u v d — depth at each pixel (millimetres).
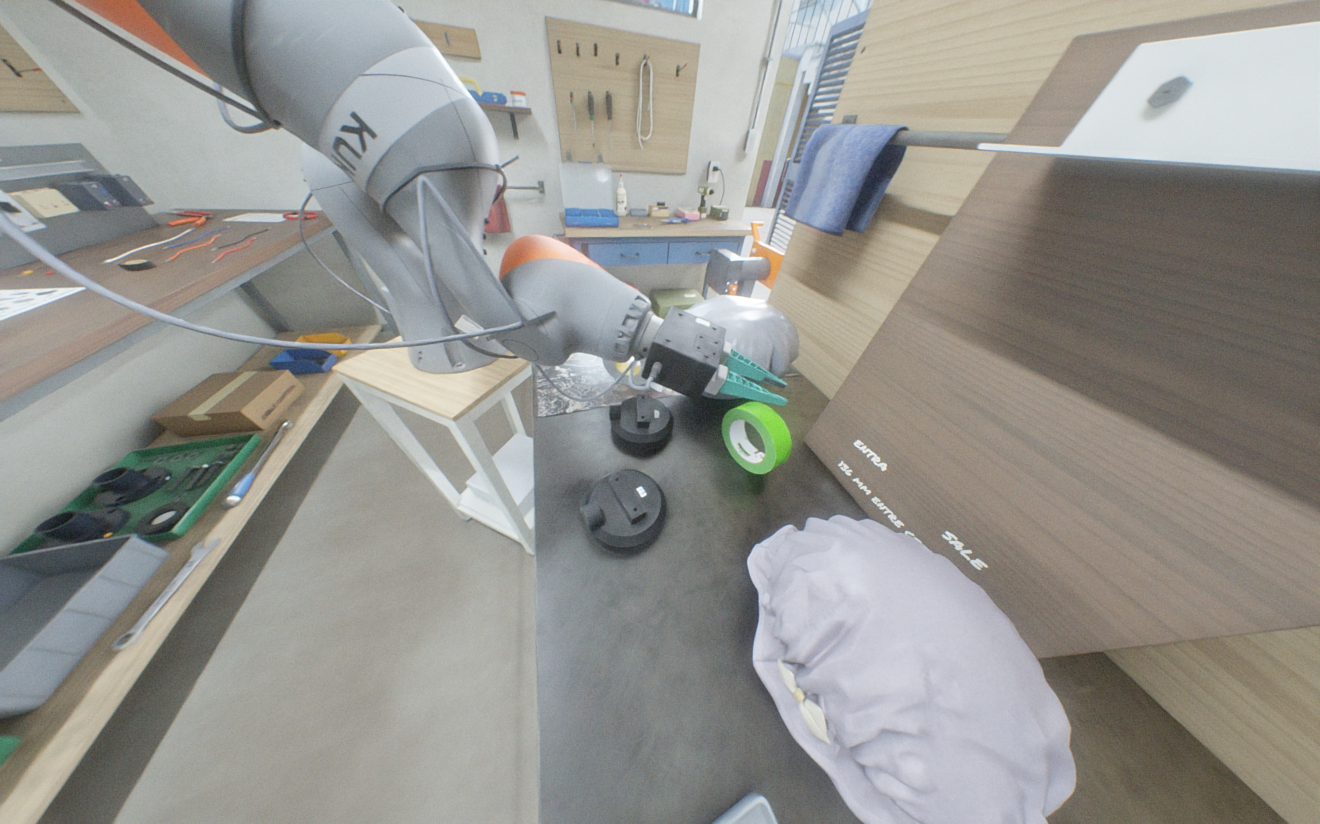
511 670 911
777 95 6191
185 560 887
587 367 689
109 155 1225
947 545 360
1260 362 181
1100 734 297
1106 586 251
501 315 306
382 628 964
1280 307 174
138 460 1108
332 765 758
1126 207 215
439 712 838
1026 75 341
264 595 1008
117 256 968
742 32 1595
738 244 1951
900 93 458
